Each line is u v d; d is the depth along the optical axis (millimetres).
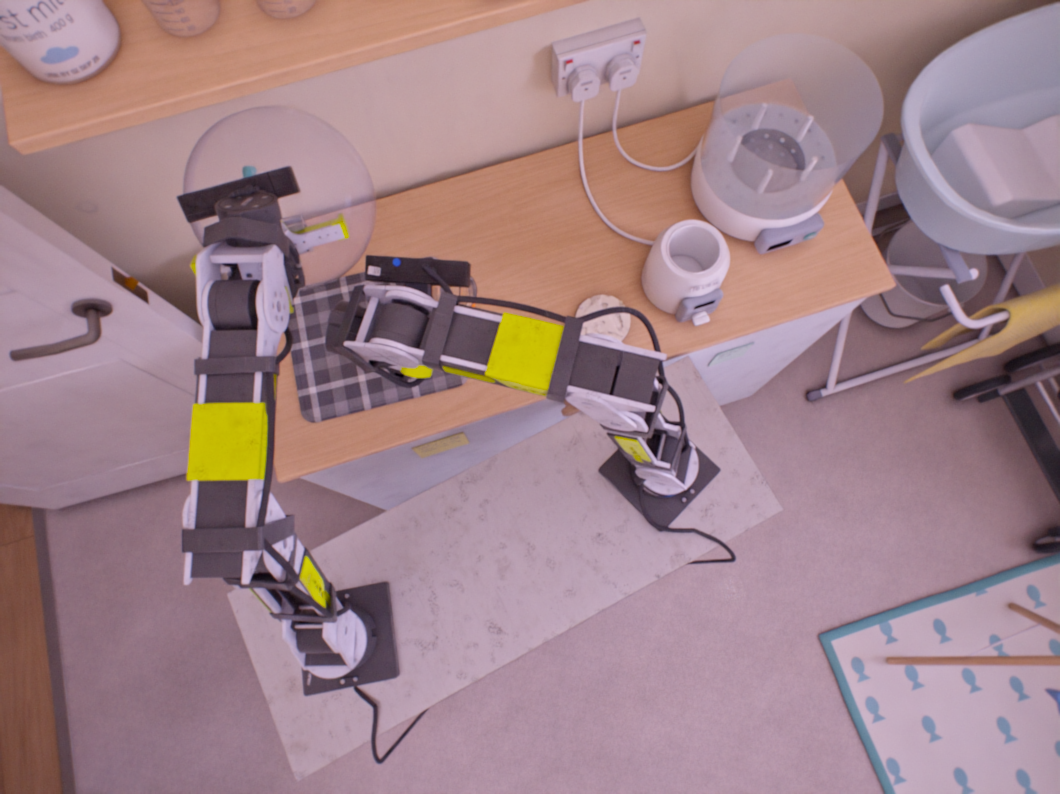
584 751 1750
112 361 1189
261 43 663
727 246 1073
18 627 1860
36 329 1022
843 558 1868
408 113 1075
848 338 2041
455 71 1023
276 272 672
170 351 1210
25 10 576
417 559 1043
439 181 1273
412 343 670
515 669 1806
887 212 2152
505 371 651
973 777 1714
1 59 662
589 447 1085
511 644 1007
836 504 1908
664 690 1786
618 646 1817
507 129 1191
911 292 2073
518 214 1212
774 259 1179
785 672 1793
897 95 1518
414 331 671
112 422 1448
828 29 1216
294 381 1135
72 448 1527
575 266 1182
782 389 2002
